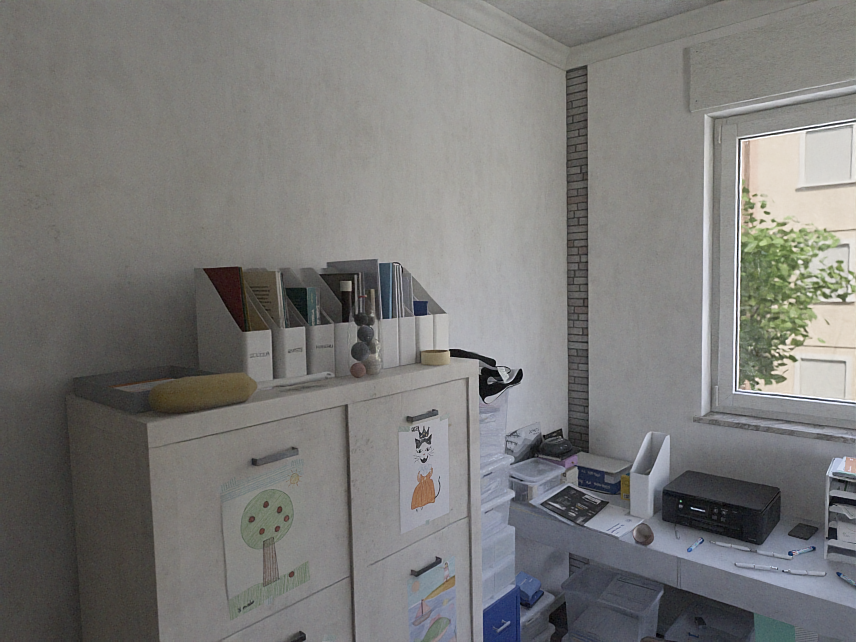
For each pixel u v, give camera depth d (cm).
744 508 234.1
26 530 140.3
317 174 199.5
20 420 138.7
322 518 144.9
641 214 294.6
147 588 117.4
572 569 336.3
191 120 166.8
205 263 171.2
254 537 130.8
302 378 140.0
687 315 283.1
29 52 137.7
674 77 279.6
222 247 174.9
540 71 299.7
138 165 156.5
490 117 269.9
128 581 123.9
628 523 252.6
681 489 254.0
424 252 240.0
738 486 256.0
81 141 146.4
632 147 295.3
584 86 311.3
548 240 310.6
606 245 307.9
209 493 122.8
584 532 250.8
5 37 134.2
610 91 300.8
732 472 274.5
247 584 129.9
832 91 241.5
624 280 302.8
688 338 283.5
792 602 200.0
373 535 157.8
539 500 267.6
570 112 318.0
